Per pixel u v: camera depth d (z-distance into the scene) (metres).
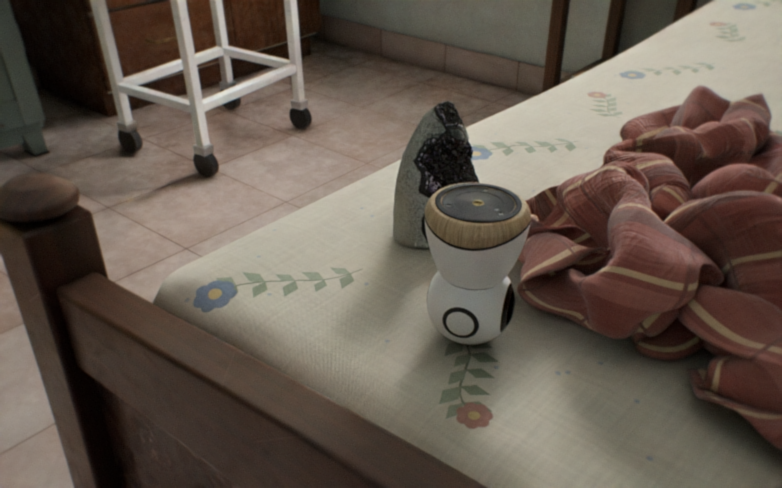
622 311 0.634
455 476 0.490
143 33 2.428
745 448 0.578
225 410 0.591
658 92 1.217
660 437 0.585
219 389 0.585
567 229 0.744
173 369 0.622
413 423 0.604
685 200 0.722
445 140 0.782
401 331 0.695
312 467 0.536
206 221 1.930
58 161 2.222
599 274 0.643
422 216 0.791
